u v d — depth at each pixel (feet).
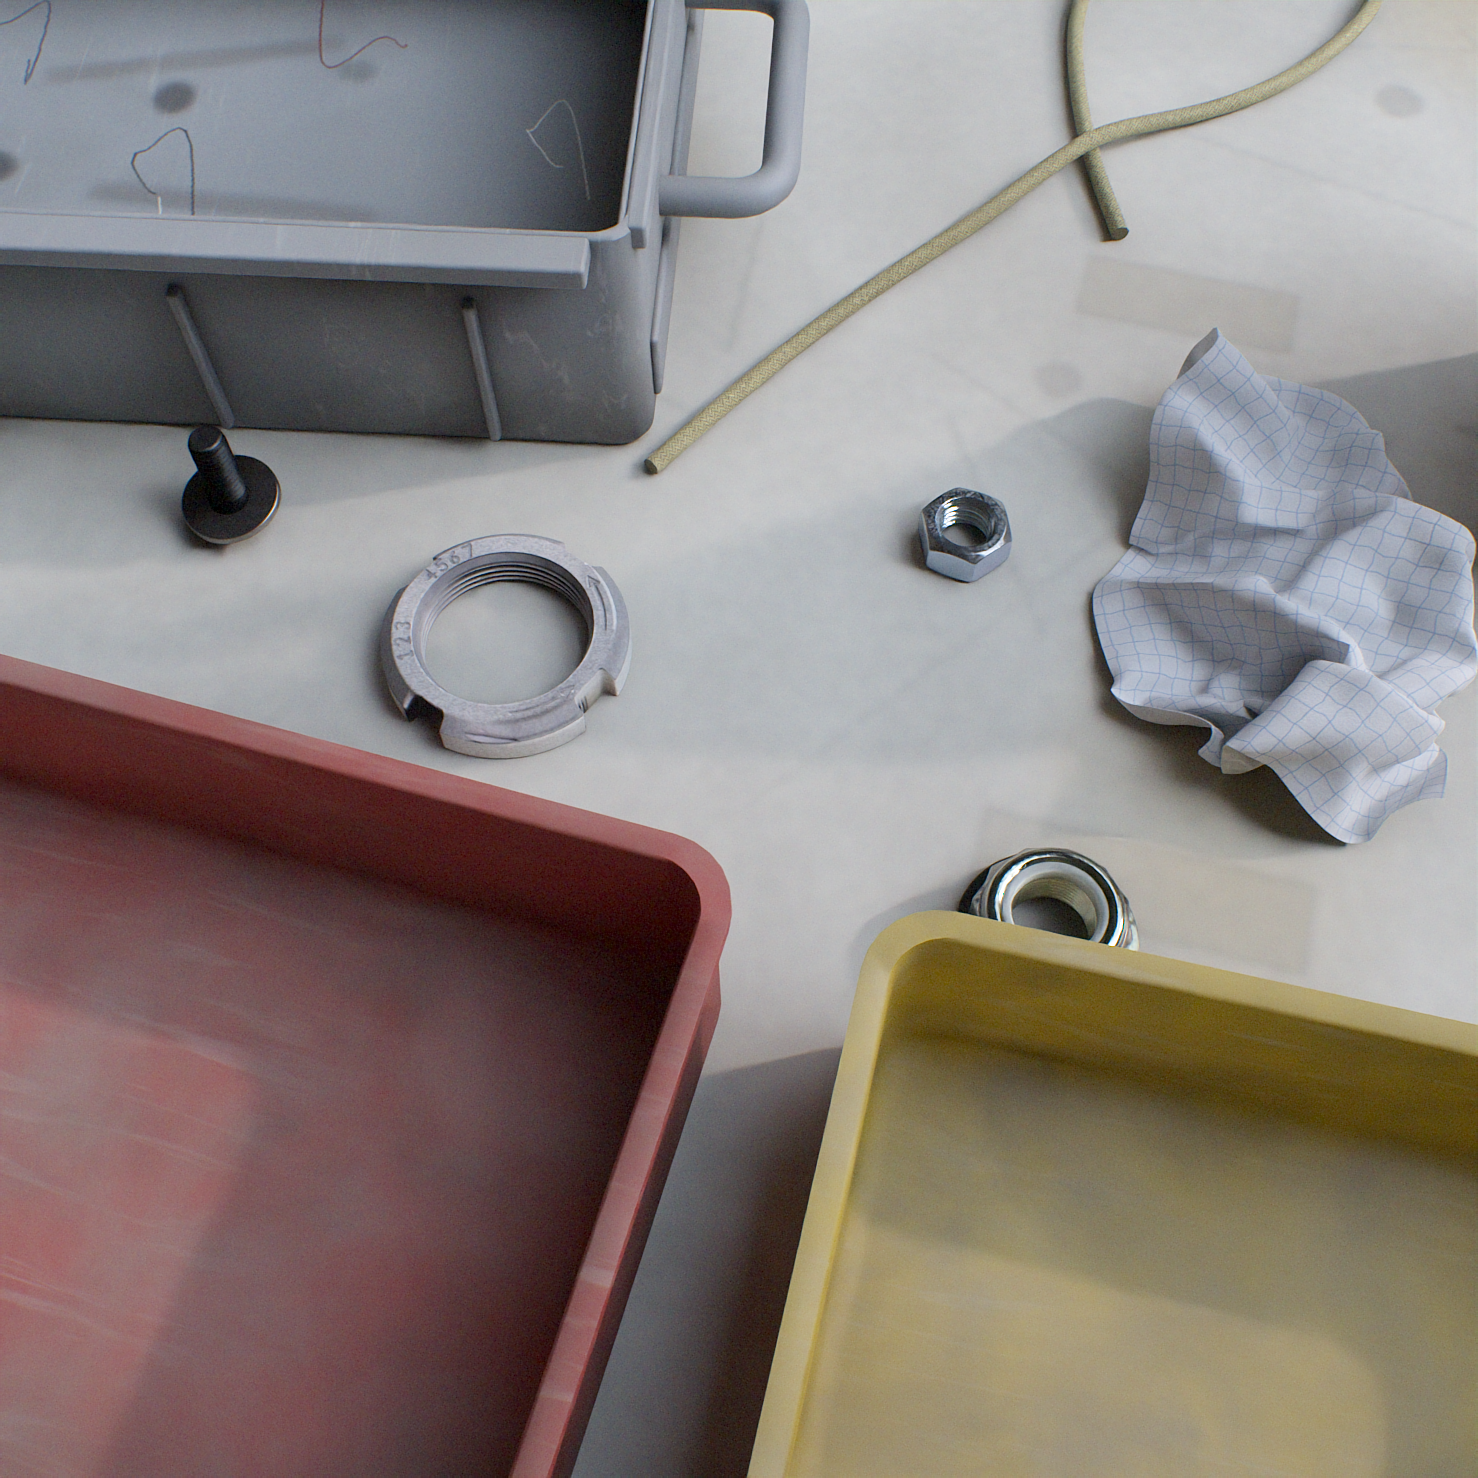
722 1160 1.166
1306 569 1.307
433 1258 1.122
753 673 1.355
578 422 1.434
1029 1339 1.096
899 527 1.423
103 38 1.707
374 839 1.174
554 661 1.361
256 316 1.343
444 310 1.324
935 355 1.514
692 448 1.464
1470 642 1.261
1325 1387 1.081
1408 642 1.287
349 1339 1.097
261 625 1.378
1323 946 1.240
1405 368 1.505
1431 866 1.271
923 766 1.313
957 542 1.416
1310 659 1.305
